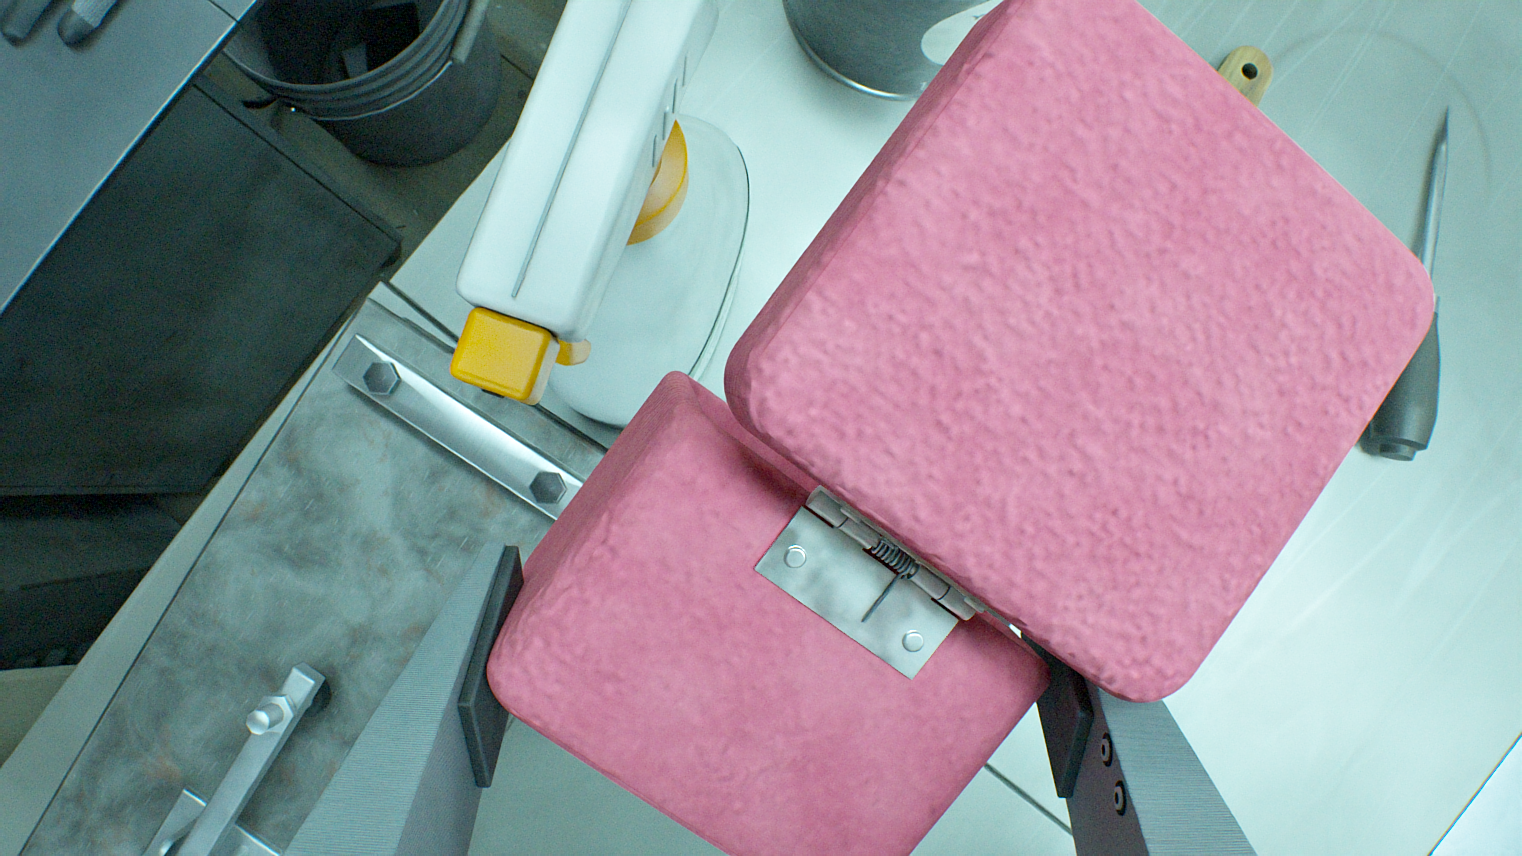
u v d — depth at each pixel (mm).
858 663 143
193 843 367
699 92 479
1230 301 119
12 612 960
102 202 818
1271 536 122
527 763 464
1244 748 468
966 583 120
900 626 142
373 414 408
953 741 145
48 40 527
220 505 468
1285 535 123
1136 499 120
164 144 838
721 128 478
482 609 154
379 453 408
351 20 1490
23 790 460
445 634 148
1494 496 475
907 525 118
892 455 116
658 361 345
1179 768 124
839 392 115
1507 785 467
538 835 462
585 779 464
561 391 363
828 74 479
